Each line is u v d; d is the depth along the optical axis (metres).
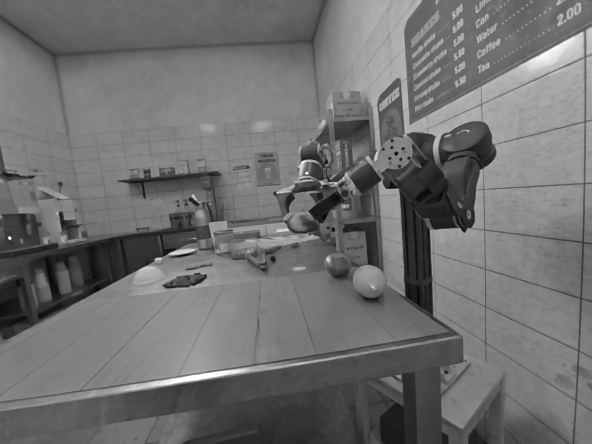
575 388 0.676
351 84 2.032
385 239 1.747
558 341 0.710
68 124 2.872
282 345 0.351
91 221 3.003
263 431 0.904
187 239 2.514
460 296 1.086
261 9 2.473
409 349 0.324
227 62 2.990
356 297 0.489
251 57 3.013
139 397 0.292
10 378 0.331
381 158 0.459
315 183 0.618
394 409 0.949
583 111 0.596
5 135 2.146
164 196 3.065
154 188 3.043
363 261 1.872
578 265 0.643
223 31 2.733
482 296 0.968
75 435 1.259
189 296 0.591
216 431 0.922
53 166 2.631
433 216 0.540
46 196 2.179
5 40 2.219
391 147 0.451
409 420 0.383
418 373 0.352
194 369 0.317
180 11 2.386
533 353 0.787
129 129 2.948
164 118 2.977
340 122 1.716
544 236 0.720
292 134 3.155
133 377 0.312
